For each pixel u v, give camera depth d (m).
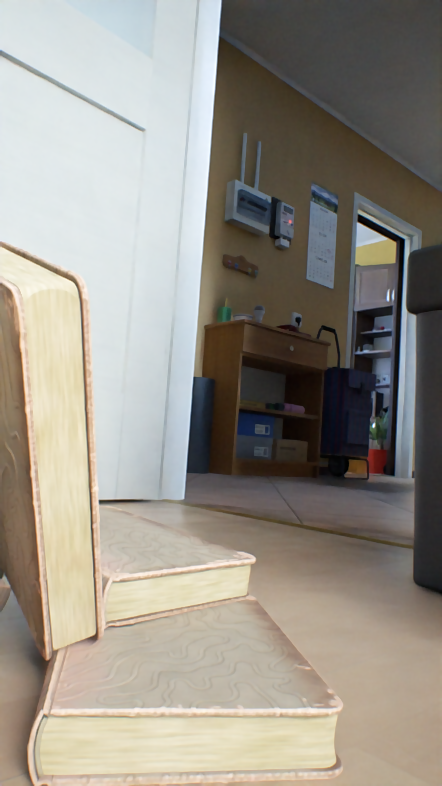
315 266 3.879
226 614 0.377
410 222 4.712
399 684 0.357
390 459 4.731
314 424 3.451
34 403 0.243
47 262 0.269
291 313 3.714
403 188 4.649
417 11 3.090
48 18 1.169
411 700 0.335
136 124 1.324
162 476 1.403
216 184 3.301
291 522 1.113
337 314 4.038
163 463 1.406
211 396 2.969
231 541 0.860
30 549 0.279
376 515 1.407
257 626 0.356
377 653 0.411
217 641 0.324
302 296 3.790
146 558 0.378
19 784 0.228
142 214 1.331
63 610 0.290
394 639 0.446
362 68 3.574
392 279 5.713
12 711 0.288
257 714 0.242
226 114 3.362
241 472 3.031
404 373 4.731
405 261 4.833
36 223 1.161
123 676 0.266
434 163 4.648
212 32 1.553
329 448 3.490
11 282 0.238
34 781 0.226
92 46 1.242
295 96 3.777
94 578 0.289
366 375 3.593
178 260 1.451
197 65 1.500
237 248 3.403
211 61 1.549
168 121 1.389
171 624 0.348
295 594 0.566
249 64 3.496
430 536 0.613
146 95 1.343
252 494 1.792
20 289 0.229
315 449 3.425
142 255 1.329
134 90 1.319
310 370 3.394
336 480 3.230
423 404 0.633
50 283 0.238
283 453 3.293
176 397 1.436
